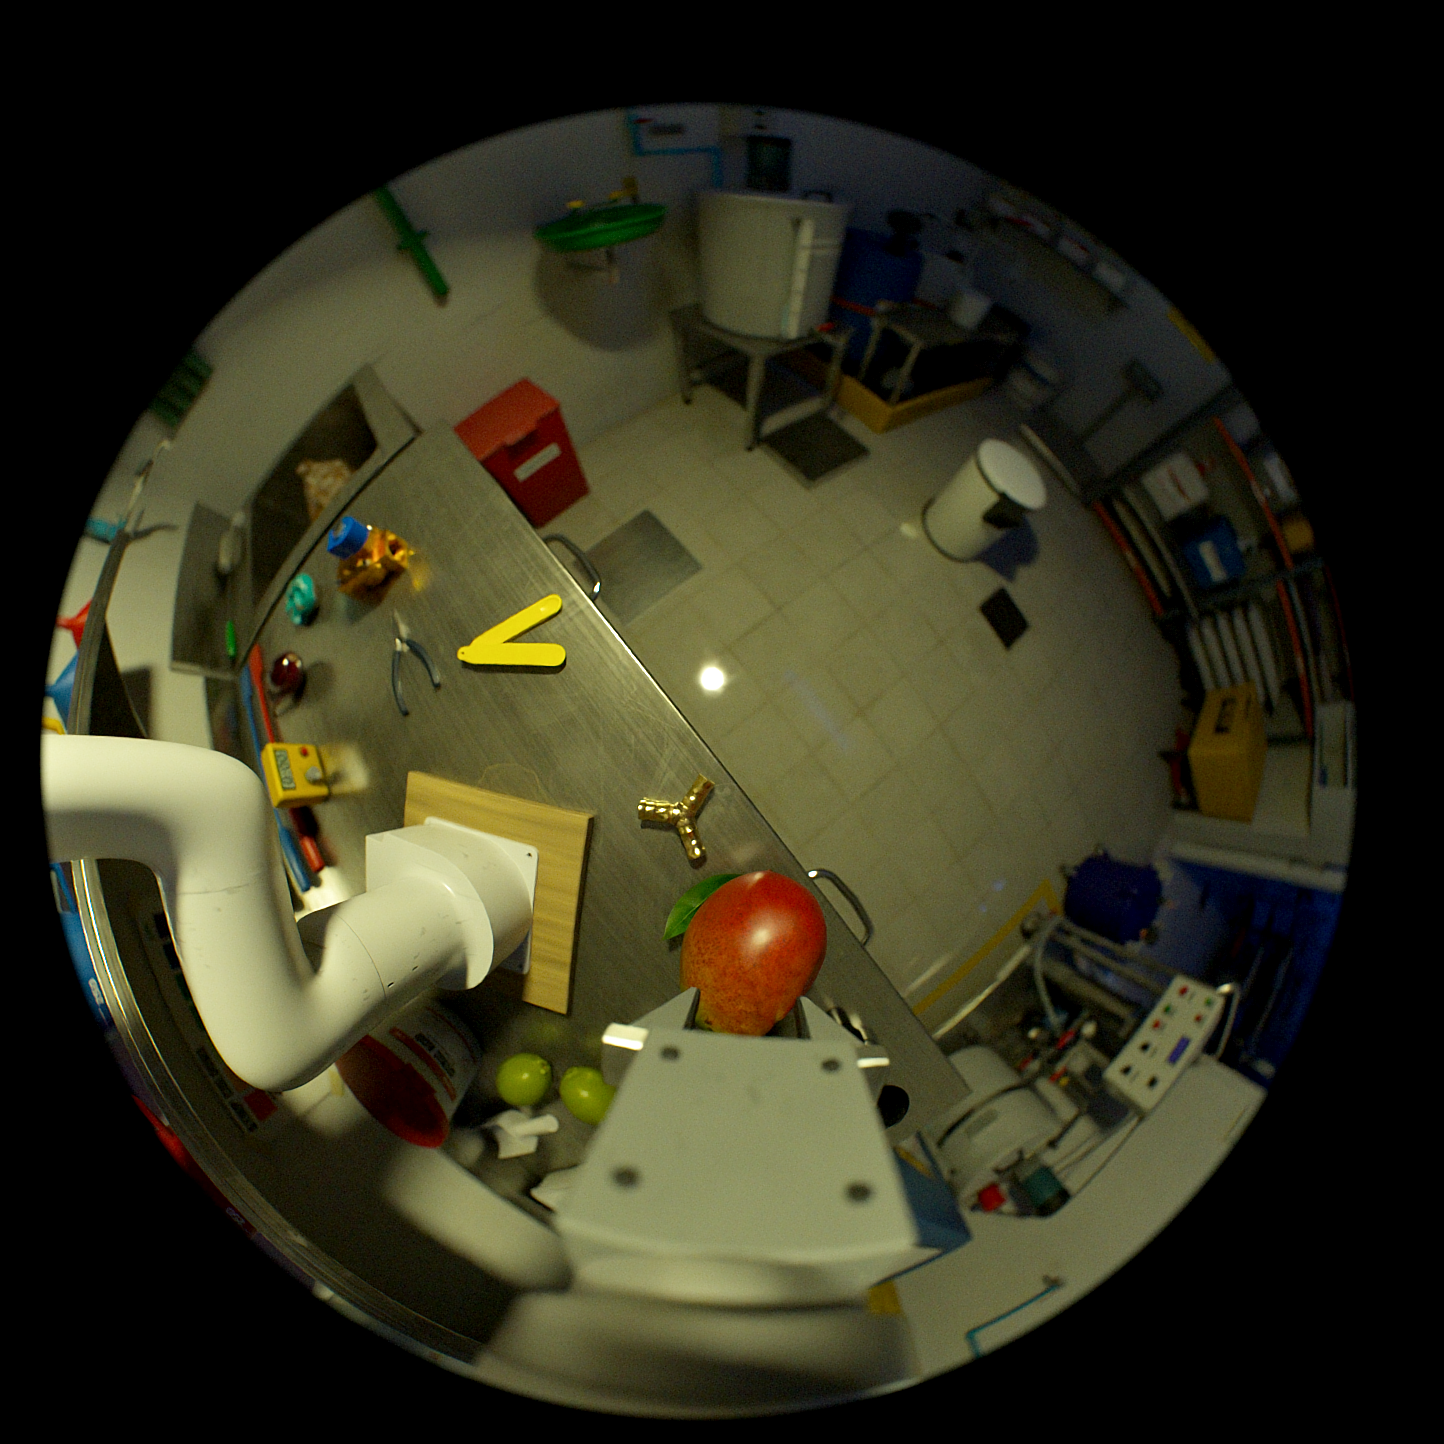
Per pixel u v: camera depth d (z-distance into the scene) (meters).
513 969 0.324
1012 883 1.152
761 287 0.533
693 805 0.325
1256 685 0.528
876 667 1.180
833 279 0.505
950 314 0.630
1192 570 0.699
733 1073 0.091
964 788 1.165
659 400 1.205
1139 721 1.118
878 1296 0.283
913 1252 0.256
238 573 0.382
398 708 0.355
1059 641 1.145
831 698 1.186
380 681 0.356
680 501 1.209
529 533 0.349
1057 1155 0.481
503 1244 0.203
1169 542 0.722
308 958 0.128
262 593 0.409
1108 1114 0.449
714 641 1.202
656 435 1.215
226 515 0.361
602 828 0.344
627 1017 0.343
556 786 0.346
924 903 1.168
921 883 1.170
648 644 1.210
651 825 0.342
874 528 1.181
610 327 0.757
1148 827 1.110
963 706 1.166
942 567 1.170
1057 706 1.146
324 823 0.360
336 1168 0.139
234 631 0.379
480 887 0.261
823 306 0.606
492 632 0.344
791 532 1.193
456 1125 0.323
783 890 0.267
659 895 0.342
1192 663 0.990
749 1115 0.073
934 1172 0.478
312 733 0.362
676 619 1.207
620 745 0.344
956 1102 0.325
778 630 1.194
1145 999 1.082
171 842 0.052
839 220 0.267
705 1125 0.070
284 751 0.302
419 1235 0.138
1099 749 1.134
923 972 1.166
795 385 1.193
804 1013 0.157
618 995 0.343
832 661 1.186
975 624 1.164
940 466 1.168
